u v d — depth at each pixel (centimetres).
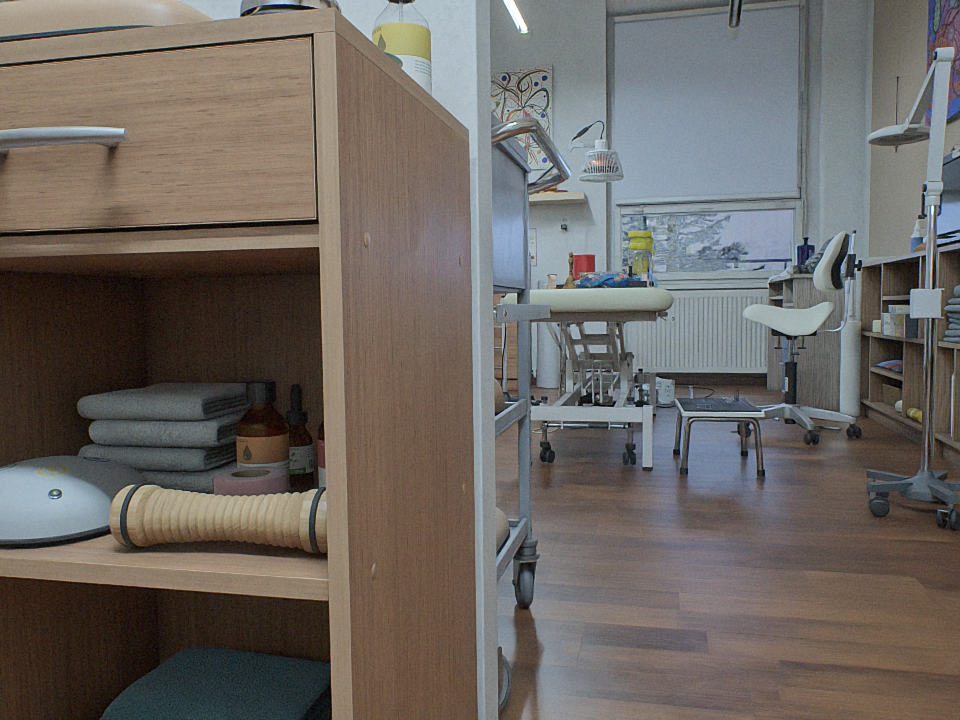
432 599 76.8
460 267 87.1
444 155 80.6
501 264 126.3
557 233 595.6
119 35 57.4
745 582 169.2
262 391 75.9
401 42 81.3
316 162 55.0
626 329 600.8
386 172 63.7
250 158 55.7
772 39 555.4
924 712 114.6
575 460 306.0
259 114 55.4
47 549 65.4
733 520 218.0
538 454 319.5
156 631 104.4
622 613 153.1
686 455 278.4
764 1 561.8
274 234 56.2
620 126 583.0
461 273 87.5
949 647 136.1
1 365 79.8
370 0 94.5
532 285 602.7
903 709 115.6
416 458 71.7
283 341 97.8
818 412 353.7
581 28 581.0
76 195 59.1
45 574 62.7
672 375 595.5
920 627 144.6
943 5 381.6
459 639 87.1
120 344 97.4
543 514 227.0
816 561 182.4
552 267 598.3
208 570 59.6
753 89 560.5
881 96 503.9
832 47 547.1
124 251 59.0
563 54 585.3
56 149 59.3
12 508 65.8
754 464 293.8
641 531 208.5
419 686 72.8
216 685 85.2
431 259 76.2
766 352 566.7
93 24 59.3
